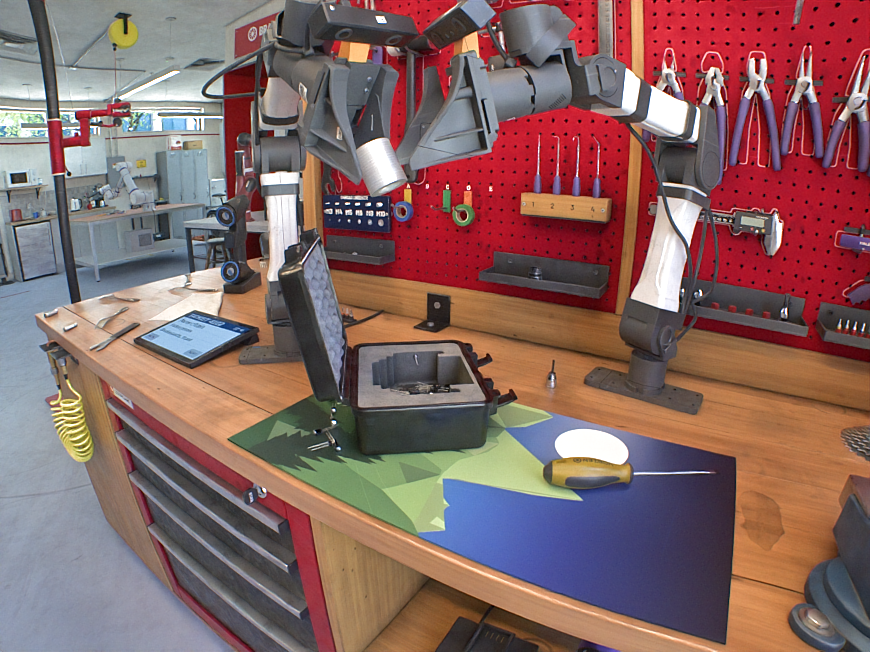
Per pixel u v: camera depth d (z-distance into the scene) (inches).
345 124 17.90
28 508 58.79
